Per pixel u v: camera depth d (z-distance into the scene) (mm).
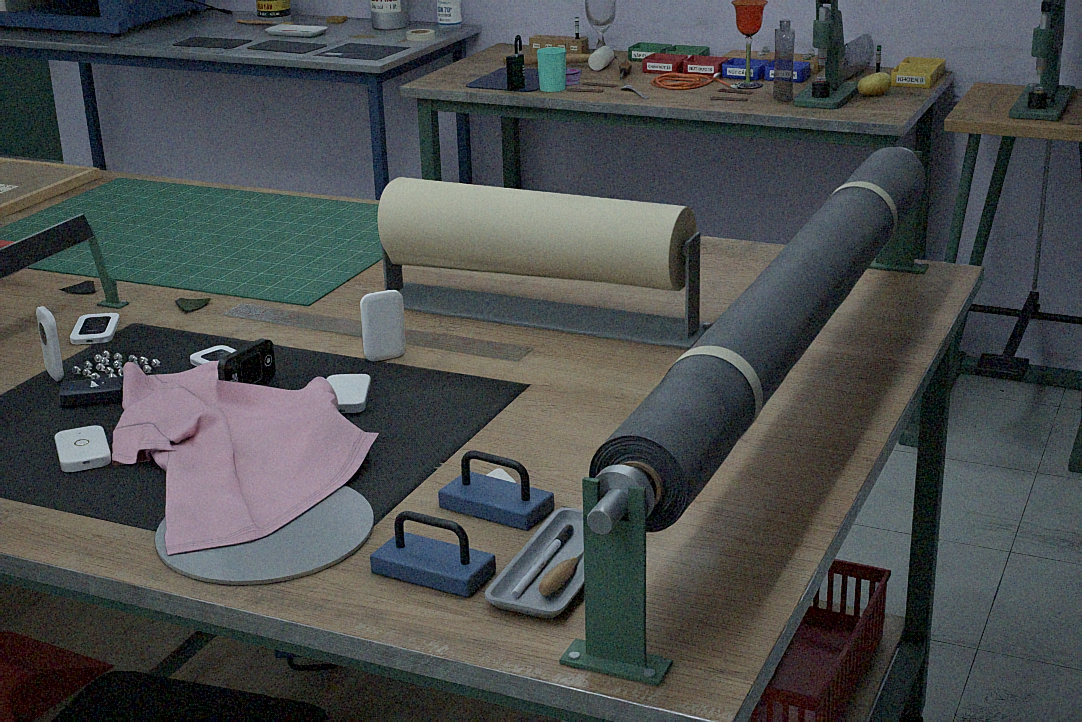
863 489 1778
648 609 1548
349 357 2178
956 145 4061
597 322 2265
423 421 1974
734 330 1665
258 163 5009
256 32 4469
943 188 4117
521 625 1527
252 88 4911
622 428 1461
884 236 2100
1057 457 3708
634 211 2158
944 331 2210
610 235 2153
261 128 4954
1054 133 3445
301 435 1870
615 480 1396
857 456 1850
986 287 4168
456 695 2532
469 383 2082
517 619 1538
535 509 1708
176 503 1770
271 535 1698
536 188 4623
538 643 1497
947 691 2845
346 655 1530
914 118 3592
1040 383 4096
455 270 2509
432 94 3960
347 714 2492
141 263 2574
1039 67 3493
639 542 1396
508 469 1843
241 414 1948
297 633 1547
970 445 3781
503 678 1457
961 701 2815
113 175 3092
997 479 3612
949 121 3531
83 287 2471
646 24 4291
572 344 2202
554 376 2098
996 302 4172
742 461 1846
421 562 1603
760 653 1471
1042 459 3701
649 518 1461
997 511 3470
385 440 1925
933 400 2501
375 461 1871
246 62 4161
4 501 1802
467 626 1528
